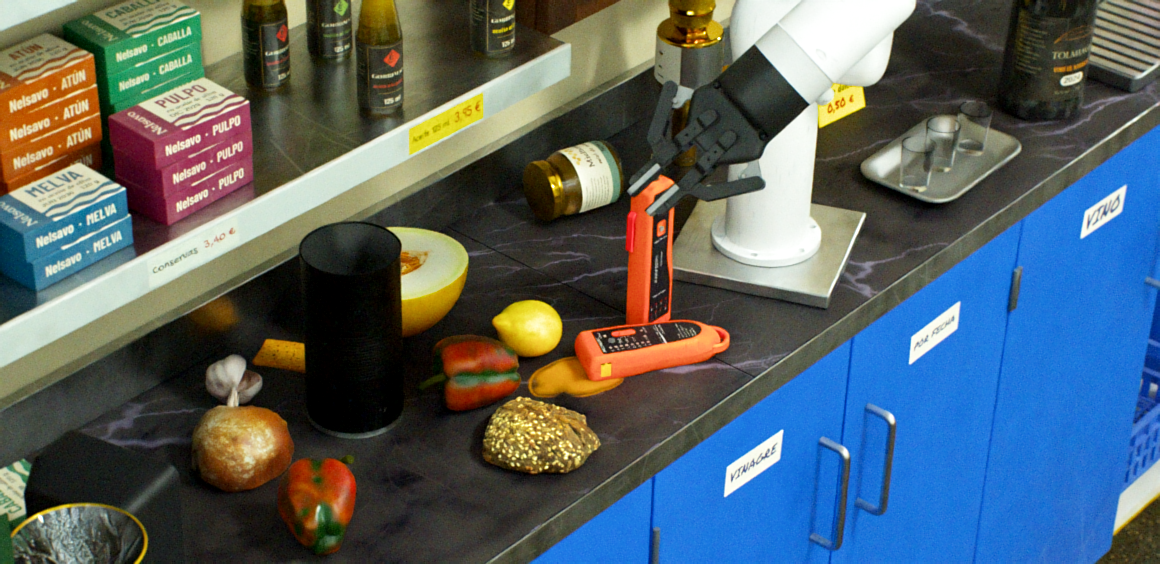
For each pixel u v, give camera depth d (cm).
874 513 288.8
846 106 308.4
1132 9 330.7
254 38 235.6
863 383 280.0
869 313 273.9
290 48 247.0
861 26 213.8
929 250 281.9
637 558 255.0
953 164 298.1
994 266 295.0
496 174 287.3
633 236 259.1
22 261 207.5
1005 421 315.5
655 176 220.2
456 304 270.0
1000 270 296.7
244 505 239.0
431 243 264.5
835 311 270.7
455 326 266.3
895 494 298.2
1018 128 306.8
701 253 276.9
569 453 243.6
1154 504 390.0
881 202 290.8
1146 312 338.3
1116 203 315.8
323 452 246.6
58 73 217.5
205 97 219.9
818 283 272.1
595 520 245.4
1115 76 315.6
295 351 260.7
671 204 219.3
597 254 279.5
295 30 250.4
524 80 245.6
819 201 290.7
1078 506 346.8
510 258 278.6
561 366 260.3
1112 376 337.8
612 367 257.4
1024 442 323.0
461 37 250.1
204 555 232.5
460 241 281.2
